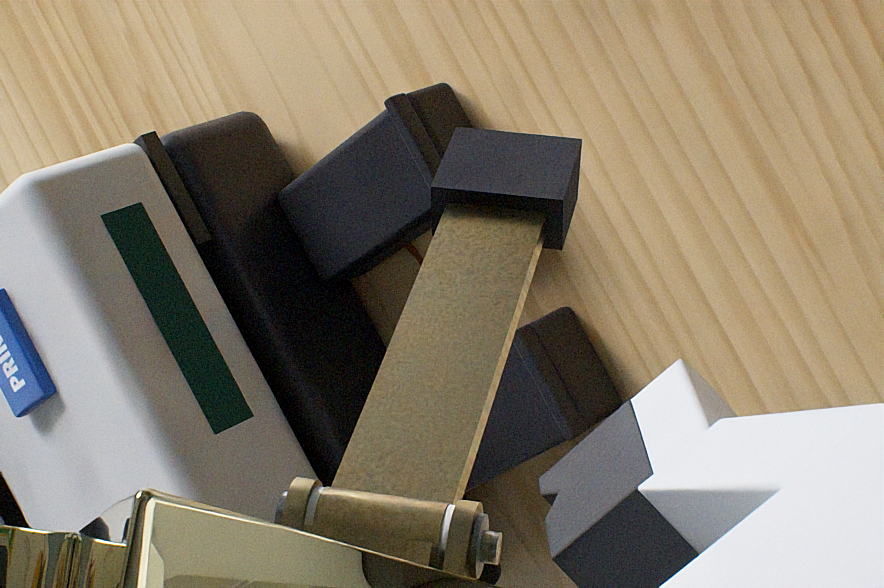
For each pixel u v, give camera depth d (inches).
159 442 18.90
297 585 4.34
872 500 3.04
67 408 19.65
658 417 4.99
